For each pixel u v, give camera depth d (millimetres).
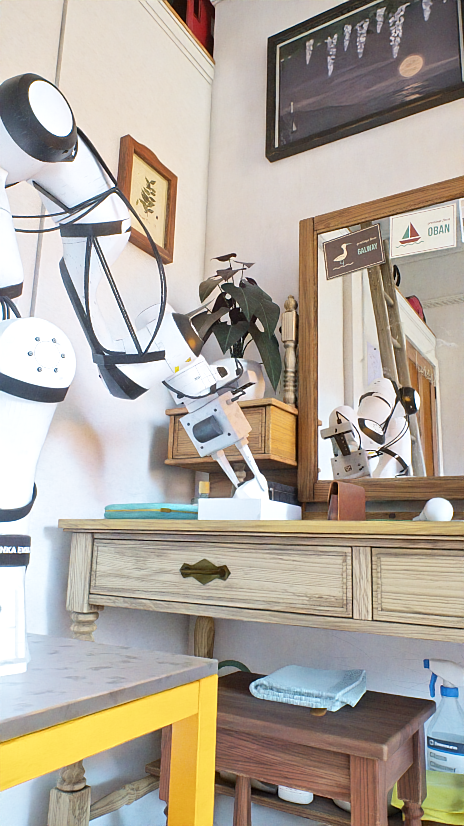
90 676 620
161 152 1699
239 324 1386
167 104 1746
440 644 1278
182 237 1751
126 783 1363
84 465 1340
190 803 671
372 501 1416
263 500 1023
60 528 1265
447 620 810
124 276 1514
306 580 927
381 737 783
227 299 1589
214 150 1909
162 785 914
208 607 1007
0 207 728
